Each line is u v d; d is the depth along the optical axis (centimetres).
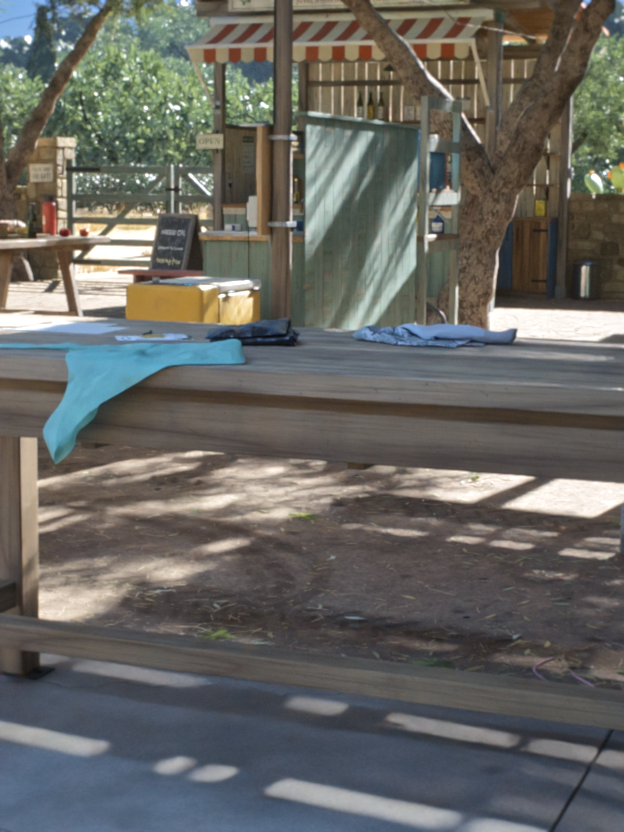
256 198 732.8
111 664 362.5
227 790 287.9
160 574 447.6
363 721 325.8
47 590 428.4
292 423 257.3
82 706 333.2
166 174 1748.9
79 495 559.5
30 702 335.4
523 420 243.1
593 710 274.6
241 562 462.8
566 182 1570.4
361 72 1641.0
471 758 305.4
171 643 304.8
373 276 853.7
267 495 562.9
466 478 600.1
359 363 262.7
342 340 301.5
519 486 585.3
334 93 1654.5
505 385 237.9
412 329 298.9
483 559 469.6
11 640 316.6
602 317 1354.3
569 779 295.1
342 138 796.4
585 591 433.1
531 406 236.9
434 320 1091.4
